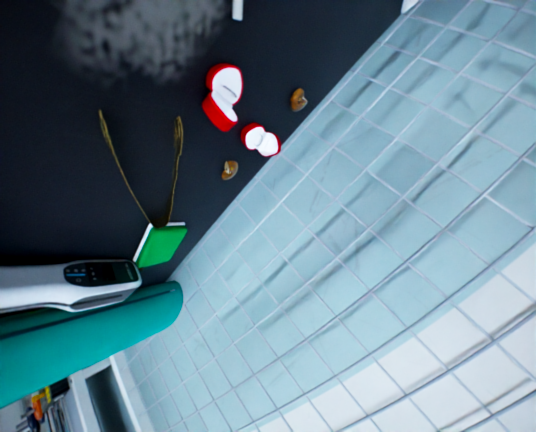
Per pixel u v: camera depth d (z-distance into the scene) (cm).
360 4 21.5
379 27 27.5
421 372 32.6
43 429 110.6
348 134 44.6
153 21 11.5
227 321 53.3
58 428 63.5
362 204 41.5
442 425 29.7
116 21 10.1
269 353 46.6
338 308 41.0
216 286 56.5
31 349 19.3
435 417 30.4
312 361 41.8
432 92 37.4
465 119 34.3
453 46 36.2
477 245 31.5
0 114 9.5
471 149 33.4
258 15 15.5
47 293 16.4
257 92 22.3
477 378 28.7
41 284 16.1
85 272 21.0
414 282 35.3
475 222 32.0
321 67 26.0
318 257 44.4
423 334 33.5
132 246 27.5
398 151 39.4
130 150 17.3
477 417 27.7
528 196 28.8
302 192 48.1
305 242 46.2
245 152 29.6
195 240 40.4
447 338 31.7
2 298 13.3
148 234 26.5
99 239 22.1
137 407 58.6
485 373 28.4
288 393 43.1
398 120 40.0
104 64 11.5
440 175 35.4
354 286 40.2
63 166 14.1
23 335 19.1
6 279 14.0
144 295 37.1
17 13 7.4
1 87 8.8
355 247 41.1
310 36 20.7
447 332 31.8
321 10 18.9
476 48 34.2
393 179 39.2
